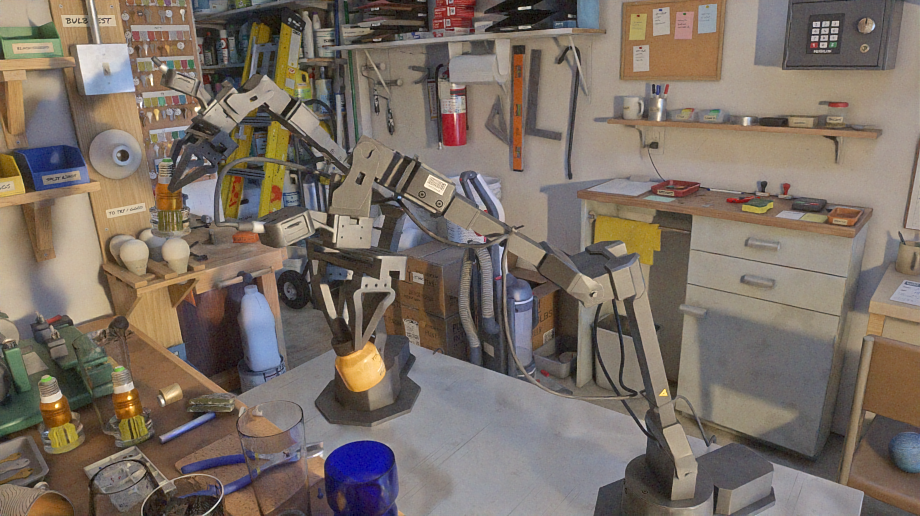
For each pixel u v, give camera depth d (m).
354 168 0.625
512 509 0.910
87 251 1.363
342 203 0.627
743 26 2.137
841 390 2.222
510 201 3.094
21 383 0.983
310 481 0.798
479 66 2.678
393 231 1.171
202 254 2.074
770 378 2.091
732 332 2.146
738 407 2.201
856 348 2.150
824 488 0.917
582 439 1.073
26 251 1.269
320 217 0.624
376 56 3.500
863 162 1.989
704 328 2.217
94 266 1.381
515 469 1.001
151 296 1.477
